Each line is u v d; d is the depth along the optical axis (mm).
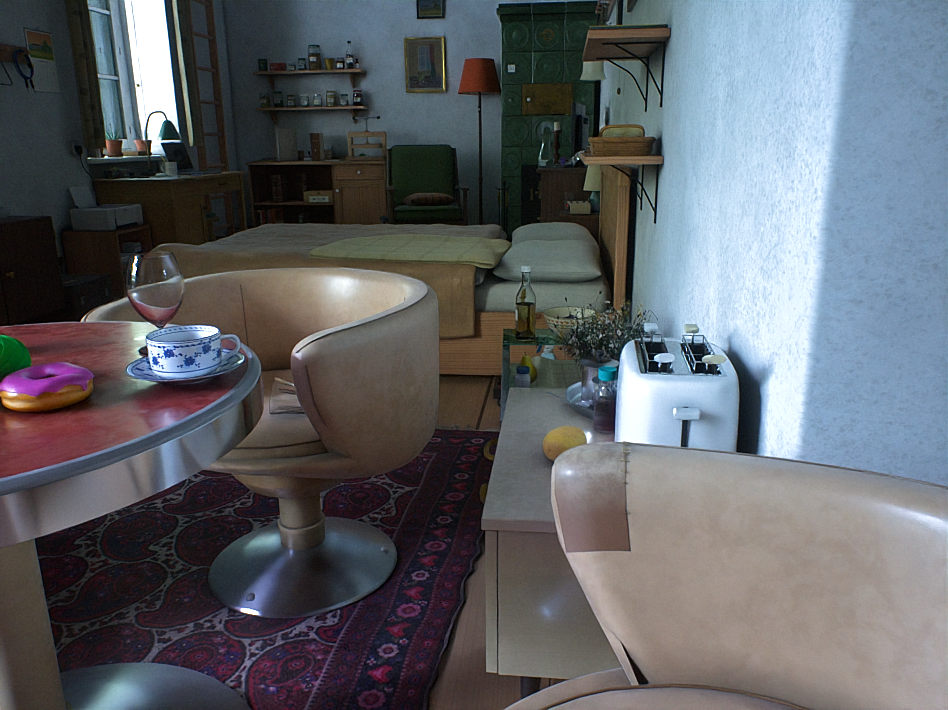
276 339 1917
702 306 1546
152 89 5932
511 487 1194
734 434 1083
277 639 1557
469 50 6741
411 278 1766
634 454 826
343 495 2183
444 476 2299
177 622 1616
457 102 6873
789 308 958
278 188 6898
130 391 961
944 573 680
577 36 6011
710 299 1465
